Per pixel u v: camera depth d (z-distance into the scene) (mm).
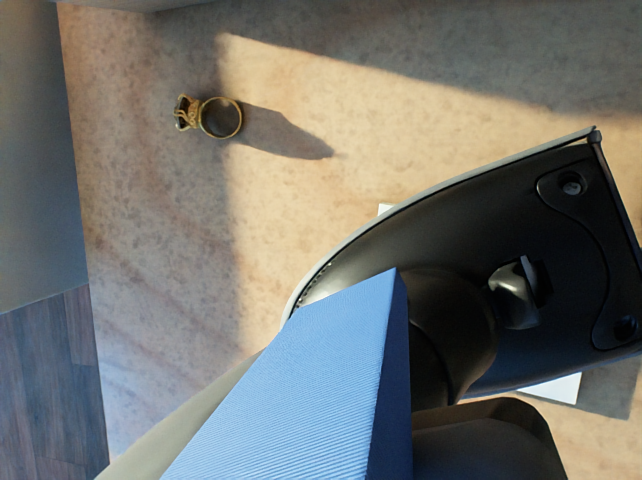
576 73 211
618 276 149
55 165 341
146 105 279
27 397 1664
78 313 1535
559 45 212
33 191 327
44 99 332
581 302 149
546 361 154
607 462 233
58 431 1644
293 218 263
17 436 1710
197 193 278
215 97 254
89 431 1601
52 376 1612
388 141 241
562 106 215
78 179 302
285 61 250
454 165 233
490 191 157
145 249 295
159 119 278
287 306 180
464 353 111
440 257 153
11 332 1638
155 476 57
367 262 161
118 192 295
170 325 298
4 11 306
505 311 135
